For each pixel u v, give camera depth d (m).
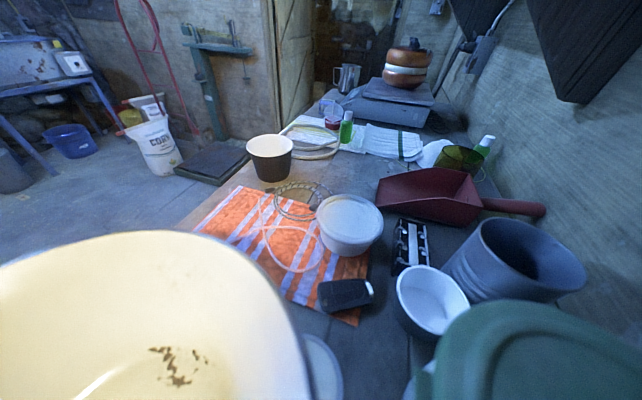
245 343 0.168
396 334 0.239
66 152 1.960
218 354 0.204
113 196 1.647
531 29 0.487
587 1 0.248
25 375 0.163
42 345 0.169
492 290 0.201
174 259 0.188
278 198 0.401
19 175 1.618
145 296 0.197
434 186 0.419
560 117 0.344
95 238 0.180
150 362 0.207
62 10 1.990
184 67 1.966
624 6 0.242
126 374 0.200
